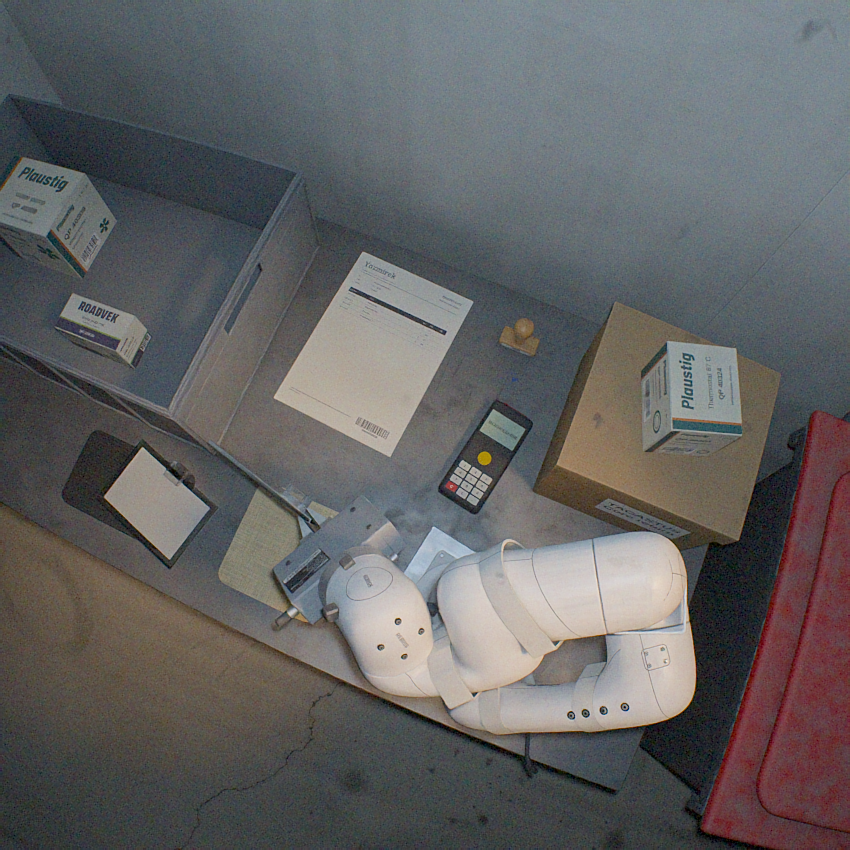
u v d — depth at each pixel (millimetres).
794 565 892
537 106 792
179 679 1693
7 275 1130
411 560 981
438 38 748
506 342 1078
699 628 1181
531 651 529
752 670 866
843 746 794
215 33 879
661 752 1124
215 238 1145
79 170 1183
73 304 1023
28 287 1122
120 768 1621
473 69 776
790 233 789
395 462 1040
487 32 711
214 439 1018
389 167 1043
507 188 973
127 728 1652
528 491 1028
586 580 509
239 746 1646
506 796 1613
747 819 793
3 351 997
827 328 923
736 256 882
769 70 589
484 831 1587
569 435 839
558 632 521
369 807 1605
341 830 1587
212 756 1637
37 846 1545
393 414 1060
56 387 1074
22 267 1134
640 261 997
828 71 552
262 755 1640
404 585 569
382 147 1001
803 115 618
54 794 1592
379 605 551
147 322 1100
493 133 873
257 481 785
